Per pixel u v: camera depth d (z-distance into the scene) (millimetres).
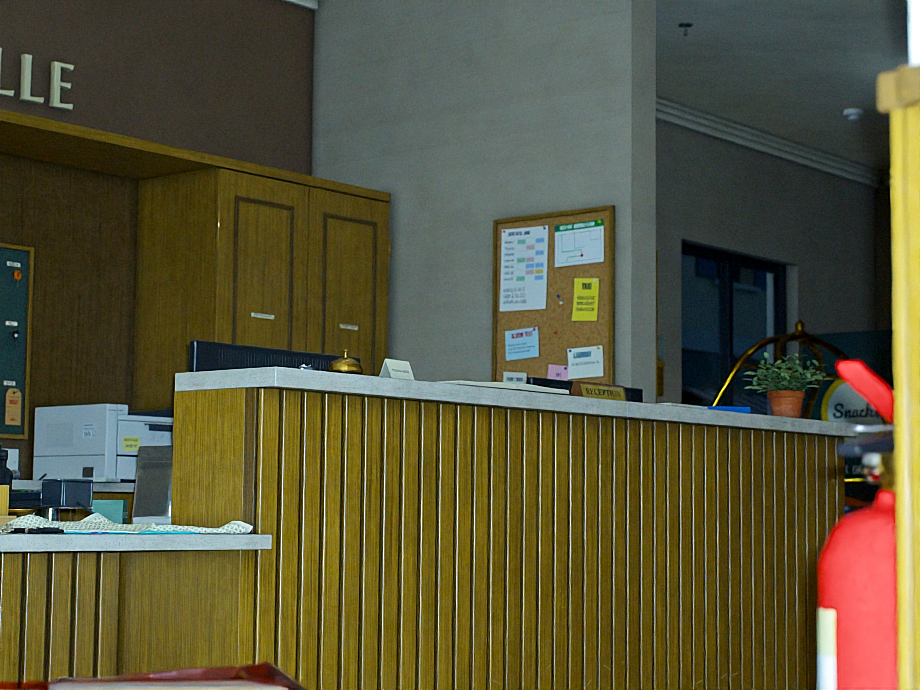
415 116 6851
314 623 3753
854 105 9169
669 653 4763
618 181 6212
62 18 6277
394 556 3954
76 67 6312
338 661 3822
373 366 6742
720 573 4977
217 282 6166
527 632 4302
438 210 6737
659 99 9040
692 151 9382
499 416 4264
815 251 10338
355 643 3845
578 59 6367
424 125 6818
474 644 4149
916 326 1384
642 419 4710
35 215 6119
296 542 3726
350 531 3851
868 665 1537
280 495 3705
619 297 6170
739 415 5015
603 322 6188
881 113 9342
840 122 9562
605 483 4581
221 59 6847
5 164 6036
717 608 4962
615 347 6164
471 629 4154
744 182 9771
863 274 10778
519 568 4292
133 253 6439
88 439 5856
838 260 10546
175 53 6670
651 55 6315
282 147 7073
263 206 6354
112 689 1925
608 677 4545
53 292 6160
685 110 9227
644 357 6181
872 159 10525
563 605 4417
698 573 4891
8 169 6044
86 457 5855
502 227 6512
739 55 8210
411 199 6830
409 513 4000
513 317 6446
